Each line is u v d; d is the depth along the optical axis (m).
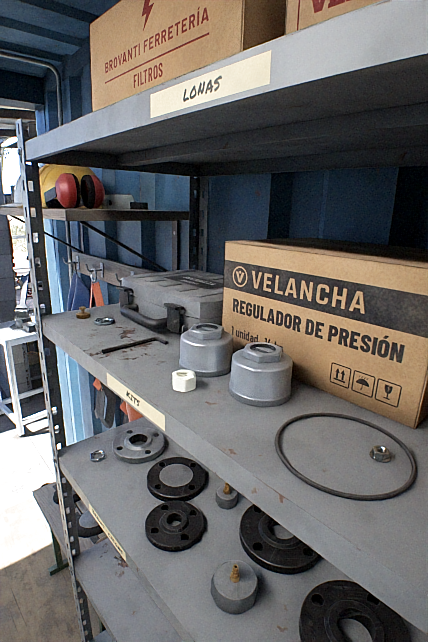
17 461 2.629
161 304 0.697
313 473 0.330
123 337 0.661
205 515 0.699
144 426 0.984
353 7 0.338
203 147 0.590
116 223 1.435
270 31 0.438
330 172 0.694
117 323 0.739
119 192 1.377
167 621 0.829
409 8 0.174
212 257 1.046
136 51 0.558
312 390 0.486
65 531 0.933
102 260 1.449
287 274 0.492
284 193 0.810
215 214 1.006
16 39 1.263
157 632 0.804
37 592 1.712
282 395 0.447
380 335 0.410
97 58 0.648
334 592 0.536
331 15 0.355
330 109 0.392
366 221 0.659
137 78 0.569
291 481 0.320
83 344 0.622
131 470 0.815
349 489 0.311
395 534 0.266
